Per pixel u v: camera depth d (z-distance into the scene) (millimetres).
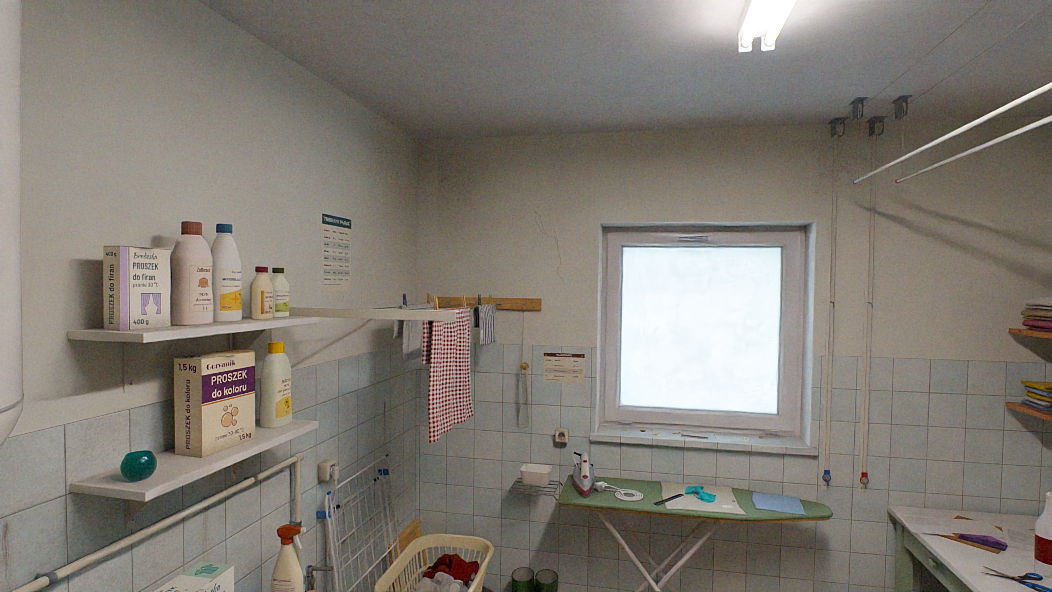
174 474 1232
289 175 1878
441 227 2909
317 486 2074
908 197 2458
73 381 1172
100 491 1148
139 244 1323
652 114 2429
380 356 2554
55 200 1128
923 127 2439
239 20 1590
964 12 1476
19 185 724
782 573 2605
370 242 2441
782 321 2728
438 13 1541
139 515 1333
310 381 2020
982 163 2395
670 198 2669
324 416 2113
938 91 2075
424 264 2933
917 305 2461
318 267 2057
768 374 2761
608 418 2905
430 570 2441
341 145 2194
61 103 1134
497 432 2874
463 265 2889
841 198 2515
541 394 2821
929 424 2463
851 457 2532
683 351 2877
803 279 2714
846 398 2531
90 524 1212
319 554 2093
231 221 1619
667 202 2672
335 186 2158
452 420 2139
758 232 2732
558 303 2792
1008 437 2399
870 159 2486
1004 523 2281
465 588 2391
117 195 1264
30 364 1086
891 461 2498
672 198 2667
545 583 2664
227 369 1424
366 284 2414
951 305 2433
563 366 2793
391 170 2626
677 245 2823
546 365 2811
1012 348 2388
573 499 2414
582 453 2610
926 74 1913
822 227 2534
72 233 1164
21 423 1071
